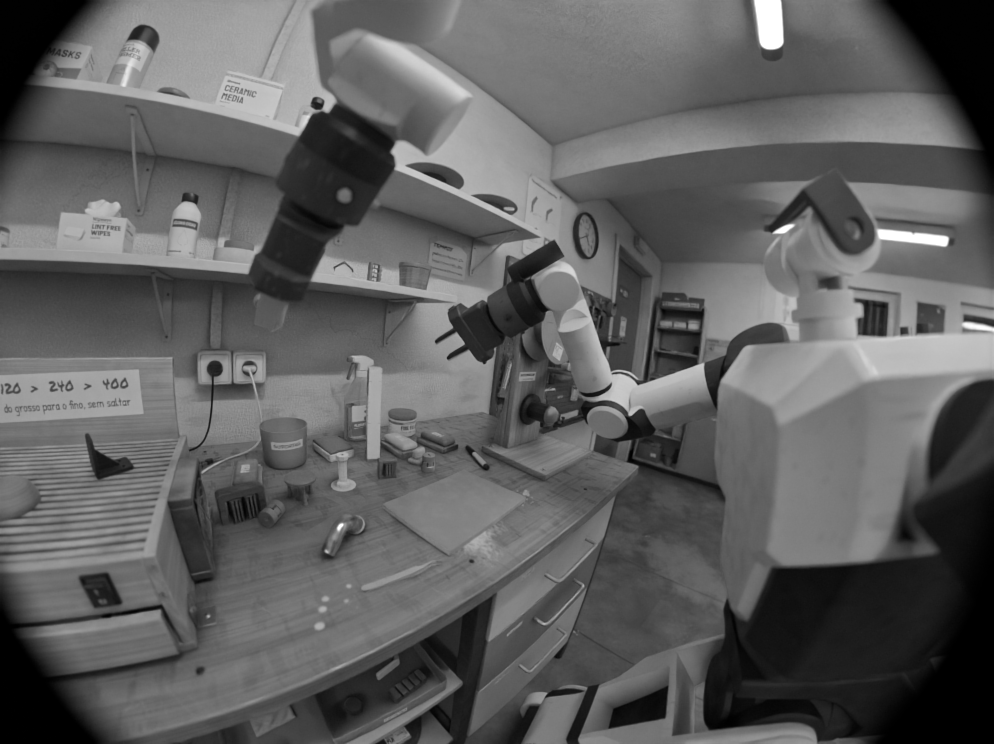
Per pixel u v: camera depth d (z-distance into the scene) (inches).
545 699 14.68
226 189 20.84
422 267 31.19
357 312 33.49
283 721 10.90
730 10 15.84
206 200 19.80
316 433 31.89
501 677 20.92
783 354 7.02
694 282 110.05
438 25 4.55
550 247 17.97
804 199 5.49
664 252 107.28
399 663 18.21
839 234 4.92
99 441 9.91
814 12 10.80
